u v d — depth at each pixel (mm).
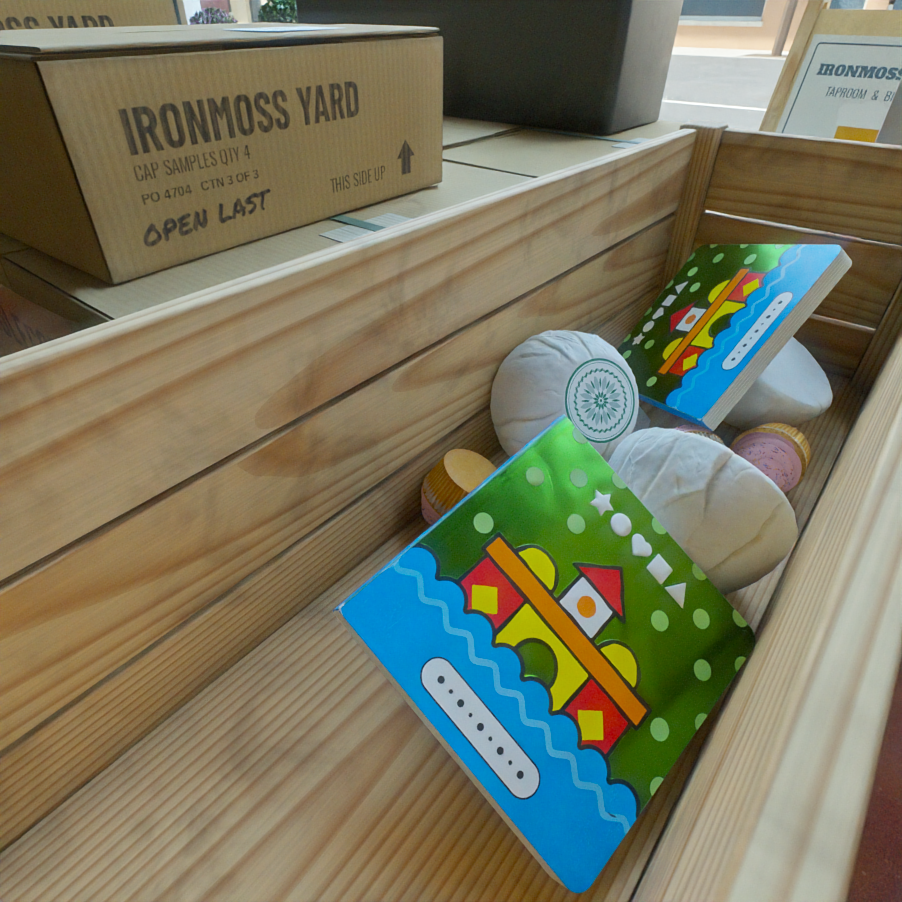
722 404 490
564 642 313
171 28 601
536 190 447
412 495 482
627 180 562
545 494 340
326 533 411
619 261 624
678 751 312
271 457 341
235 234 541
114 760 338
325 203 608
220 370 291
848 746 109
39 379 228
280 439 341
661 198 646
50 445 241
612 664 317
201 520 319
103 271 471
